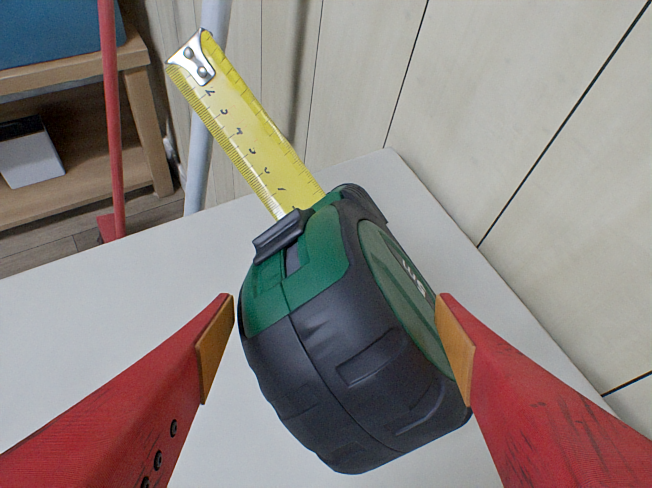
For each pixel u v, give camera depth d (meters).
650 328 0.241
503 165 0.289
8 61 0.921
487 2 0.257
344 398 0.128
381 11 0.338
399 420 0.132
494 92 0.275
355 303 0.128
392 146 0.387
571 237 0.264
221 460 0.226
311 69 0.462
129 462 0.077
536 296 0.304
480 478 0.235
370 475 0.230
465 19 0.274
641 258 0.232
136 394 0.089
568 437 0.075
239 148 0.198
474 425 0.249
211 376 0.124
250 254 0.292
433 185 0.358
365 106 0.401
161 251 0.286
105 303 0.263
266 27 0.519
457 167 0.326
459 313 0.131
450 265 0.305
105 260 0.278
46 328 0.252
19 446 0.074
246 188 0.837
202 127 0.454
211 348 0.124
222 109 0.196
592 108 0.226
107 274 0.273
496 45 0.262
